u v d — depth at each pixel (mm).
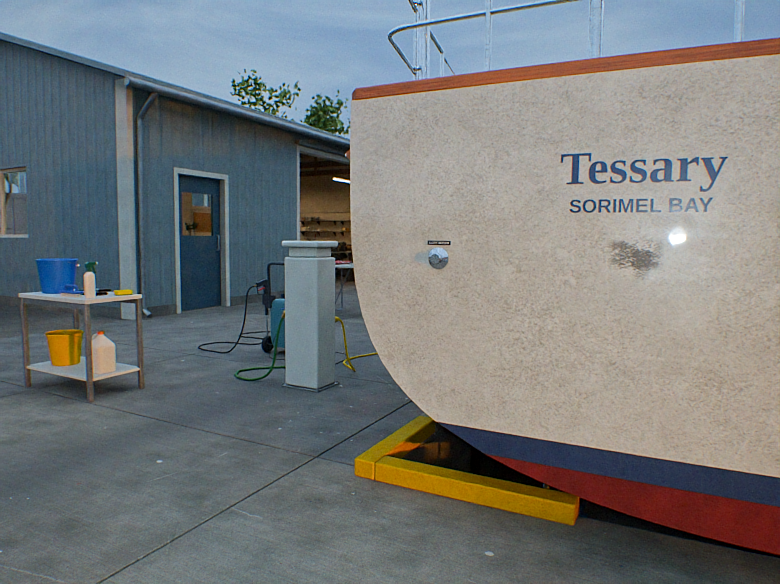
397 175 2076
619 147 1717
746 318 1594
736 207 1584
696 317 1655
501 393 1958
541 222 1846
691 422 1683
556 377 1864
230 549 1980
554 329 1855
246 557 1931
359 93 2119
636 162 1698
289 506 2315
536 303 1876
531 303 1884
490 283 1944
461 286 1995
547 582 1805
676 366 1691
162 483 2507
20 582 1744
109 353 3887
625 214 1725
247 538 2057
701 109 1604
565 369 1848
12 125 8464
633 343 1744
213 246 8886
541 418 1899
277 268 10185
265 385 4235
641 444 1755
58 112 7886
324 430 3254
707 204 1615
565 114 1783
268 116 9207
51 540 2001
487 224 1932
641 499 1768
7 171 8739
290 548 1995
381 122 2089
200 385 4204
